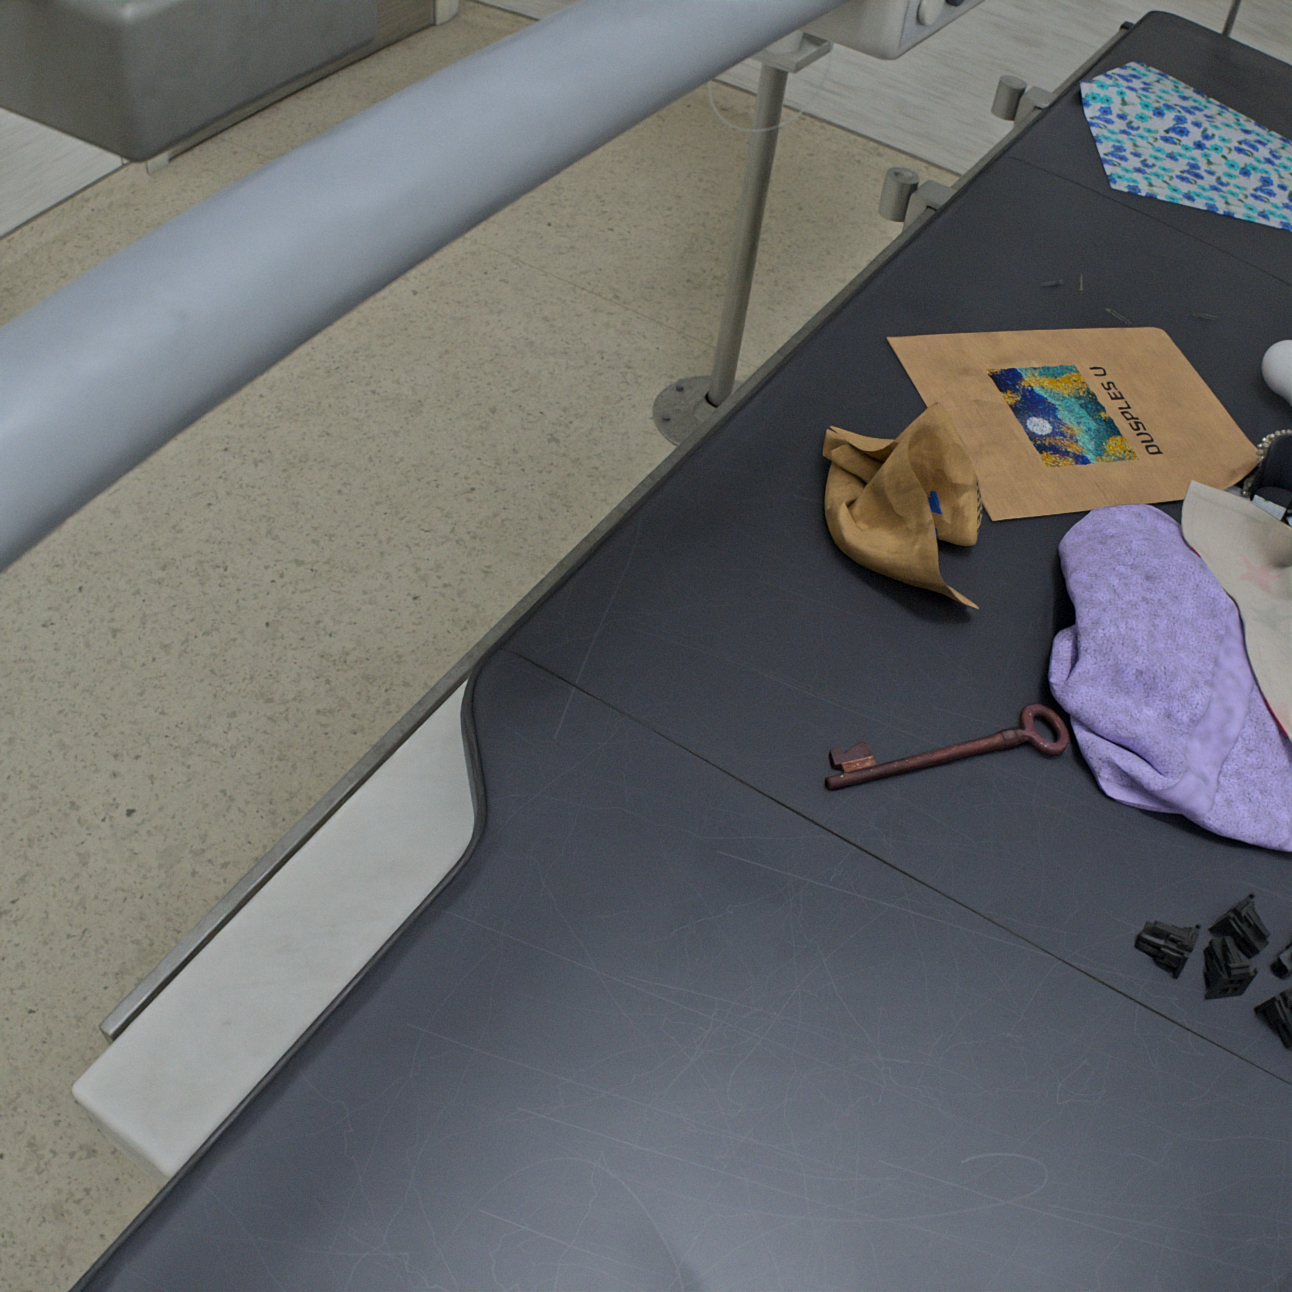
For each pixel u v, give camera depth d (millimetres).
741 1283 526
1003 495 859
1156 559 770
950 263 1039
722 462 857
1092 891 670
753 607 777
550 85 370
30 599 1851
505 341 2319
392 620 1888
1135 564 768
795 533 819
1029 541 835
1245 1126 584
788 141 2891
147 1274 500
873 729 728
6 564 266
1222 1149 576
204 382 294
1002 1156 571
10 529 261
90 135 334
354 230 321
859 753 709
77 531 1945
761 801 691
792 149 2868
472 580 1950
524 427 2175
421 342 2299
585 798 683
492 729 709
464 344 2304
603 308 2405
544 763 695
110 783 1666
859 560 795
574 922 636
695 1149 566
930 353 951
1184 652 740
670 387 2263
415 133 341
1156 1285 530
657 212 2638
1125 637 724
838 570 802
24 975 1474
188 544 1947
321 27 362
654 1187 552
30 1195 1299
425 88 357
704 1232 540
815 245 2612
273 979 659
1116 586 753
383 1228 528
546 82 370
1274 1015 615
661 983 619
